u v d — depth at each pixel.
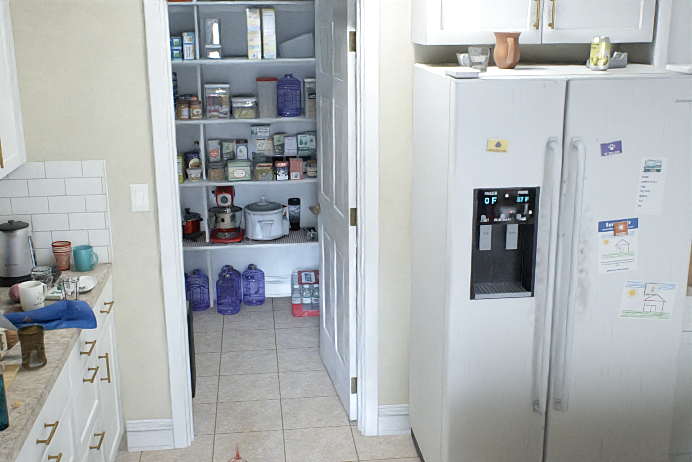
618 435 3.217
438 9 3.167
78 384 2.901
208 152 5.571
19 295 3.031
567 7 3.229
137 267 3.633
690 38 3.318
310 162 5.333
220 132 5.545
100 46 3.374
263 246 5.372
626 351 3.124
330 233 4.287
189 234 5.515
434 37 3.193
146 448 3.848
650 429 3.226
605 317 3.076
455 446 3.147
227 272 5.525
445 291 3.046
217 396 4.383
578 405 3.161
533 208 2.926
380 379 3.909
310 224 5.783
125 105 3.446
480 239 3.018
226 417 4.156
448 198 2.945
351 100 3.676
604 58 2.989
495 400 3.115
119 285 3.645
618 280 3.042
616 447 3.230
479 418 3.127
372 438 3.944
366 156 3.603
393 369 3.903
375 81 3.523
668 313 3.101
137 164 3.516
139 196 3.547
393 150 3.627
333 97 3.988
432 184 3.201
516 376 3.098
